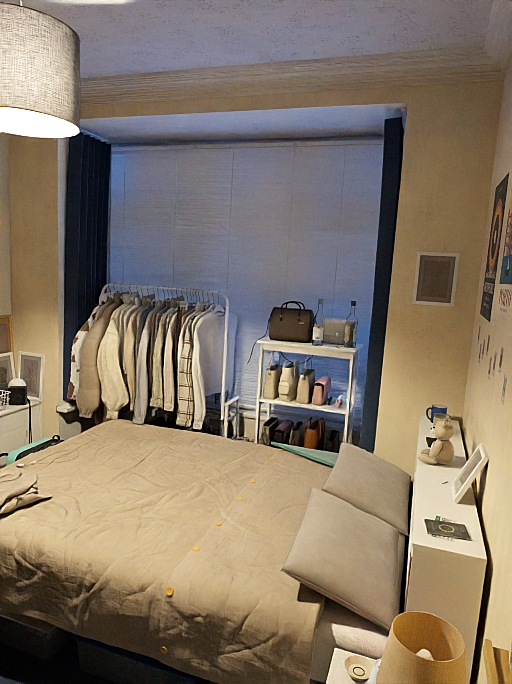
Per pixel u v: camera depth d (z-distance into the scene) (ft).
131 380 11.329
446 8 6.879
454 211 8.723
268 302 12.068
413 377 9.306
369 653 5.276
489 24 7.109
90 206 12.086
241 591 5.653
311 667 5.427
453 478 6.473
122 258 13.254
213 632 5.598
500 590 4.245
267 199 11.752
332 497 7.176
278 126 10.680
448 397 9.145
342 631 5.431
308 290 11.708
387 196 9.314
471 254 8.719
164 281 12.900
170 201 12.585
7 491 7.114
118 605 5.985
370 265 11.163
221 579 5.832
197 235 12.440
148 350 11.495
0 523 6.810
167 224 12.692
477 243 8.666
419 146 8.777
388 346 9.385
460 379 9.038
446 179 8.701
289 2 6.954
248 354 12.405
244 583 5.785
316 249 11.510
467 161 8.557
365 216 11.065
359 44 8.121
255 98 9.625
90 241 12.224
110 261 13.392
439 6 6.838
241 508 7.610
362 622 5.564
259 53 8.678
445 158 8.664
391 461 9.639
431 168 8.757
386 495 7.816
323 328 10.503
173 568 6.087
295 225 11.618
